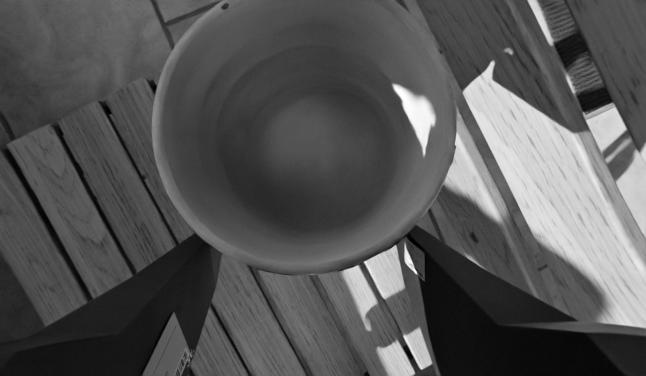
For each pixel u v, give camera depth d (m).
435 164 0.099
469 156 0.269
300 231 0.153
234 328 0.436
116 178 0.422
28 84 0.820
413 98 0.117
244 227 0.114
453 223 0.320
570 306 0.247
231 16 0.106
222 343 0.434
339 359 0.449
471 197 0.284
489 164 0.938
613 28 0.155
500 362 0.071
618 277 0.207
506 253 0.280
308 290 0.445
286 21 0.116
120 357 0.069
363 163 0.181
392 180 0.148
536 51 0.189
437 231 0.922
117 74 0.841
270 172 0.181
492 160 0.939
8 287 0.813
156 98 0.100
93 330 0.070
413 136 0.121
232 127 0.147
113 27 0.841
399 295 0.458
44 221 0.416
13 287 0.814
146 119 0.426
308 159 0.185
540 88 0.195
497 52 0.207
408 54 0.107
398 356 0.457
